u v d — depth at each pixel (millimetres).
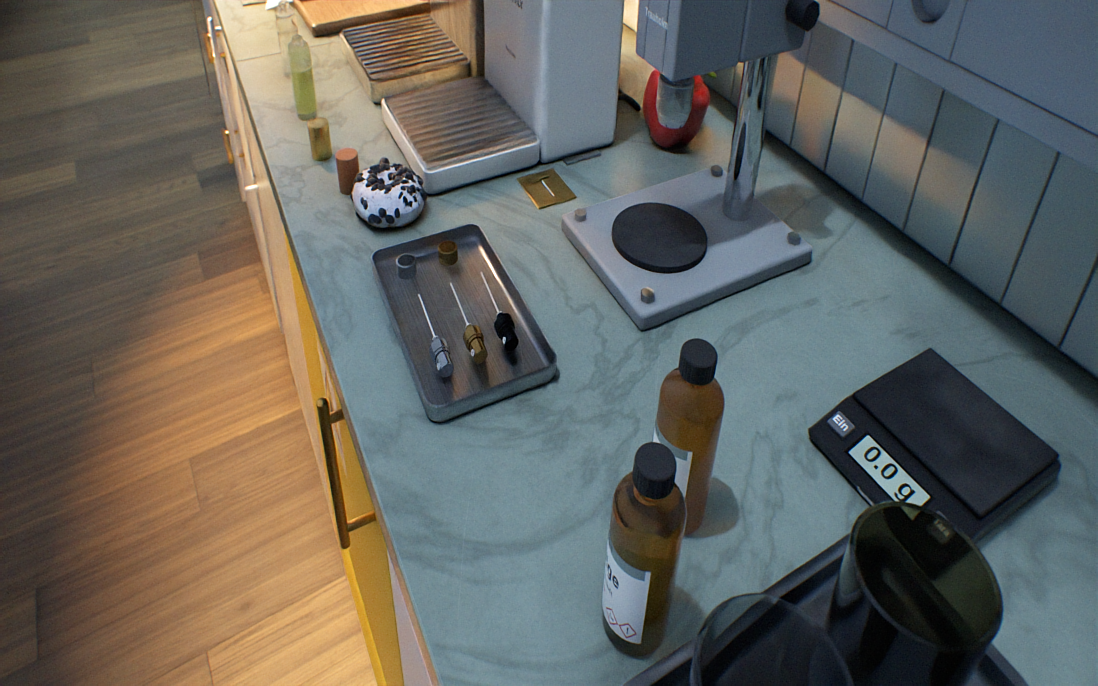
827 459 563
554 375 621
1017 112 586
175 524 1685
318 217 780
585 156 879
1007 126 658
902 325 678
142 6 4028
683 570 493
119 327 2158
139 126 3042
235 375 2030
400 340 628
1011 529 522
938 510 510
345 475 1055
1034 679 445
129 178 2749
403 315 667
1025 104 580
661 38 616
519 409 593
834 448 556
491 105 903
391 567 774
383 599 918
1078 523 527
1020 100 583
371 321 664
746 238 741
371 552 936
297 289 1183
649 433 578
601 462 557
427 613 466
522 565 493
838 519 525
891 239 778
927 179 743
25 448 1829
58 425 1885
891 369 636
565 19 794
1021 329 679
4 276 2314
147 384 1997
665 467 395
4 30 3745
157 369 2038
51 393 1963
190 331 2153
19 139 2942
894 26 673
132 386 1990
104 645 1477
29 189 2680
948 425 555
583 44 819
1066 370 641
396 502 526
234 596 1563
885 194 794
